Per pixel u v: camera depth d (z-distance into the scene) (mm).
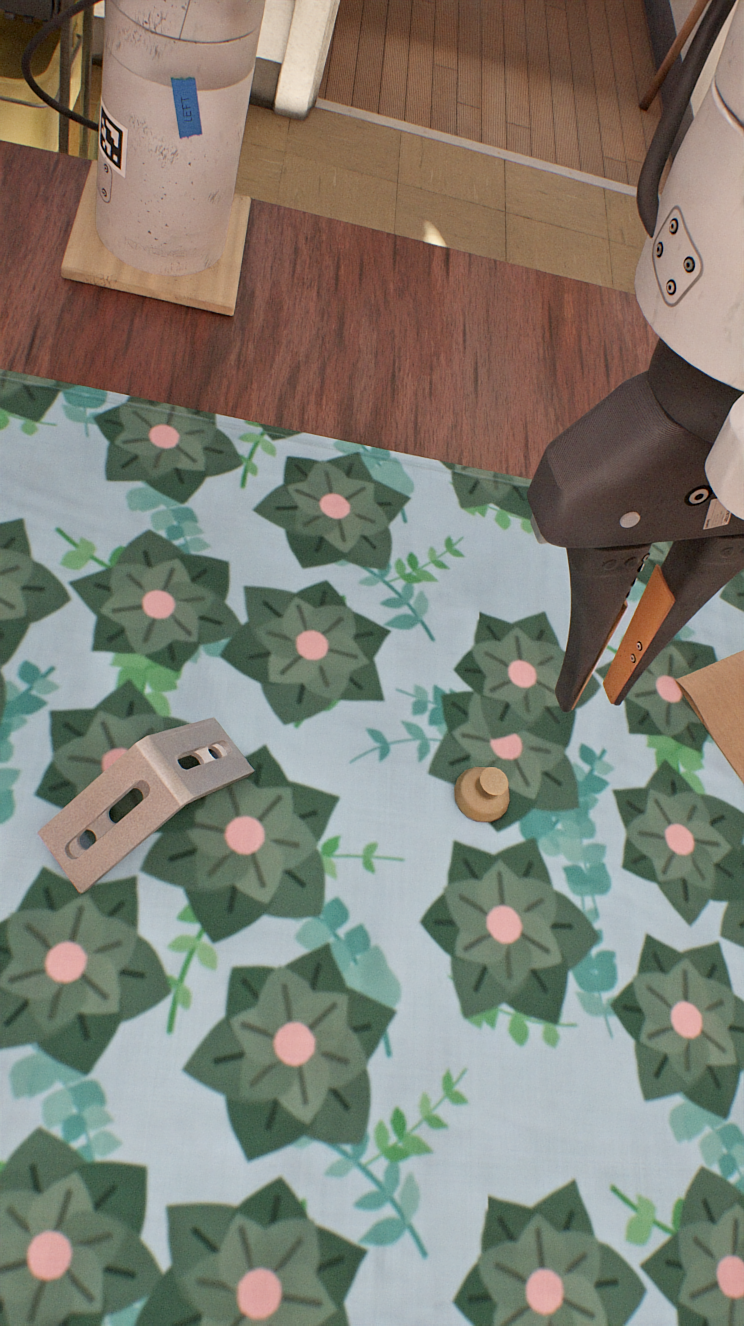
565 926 579
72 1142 467
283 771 580
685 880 613
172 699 584
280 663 612
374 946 546
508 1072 533
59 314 698
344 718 606
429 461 720
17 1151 459
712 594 353
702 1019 574
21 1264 439
